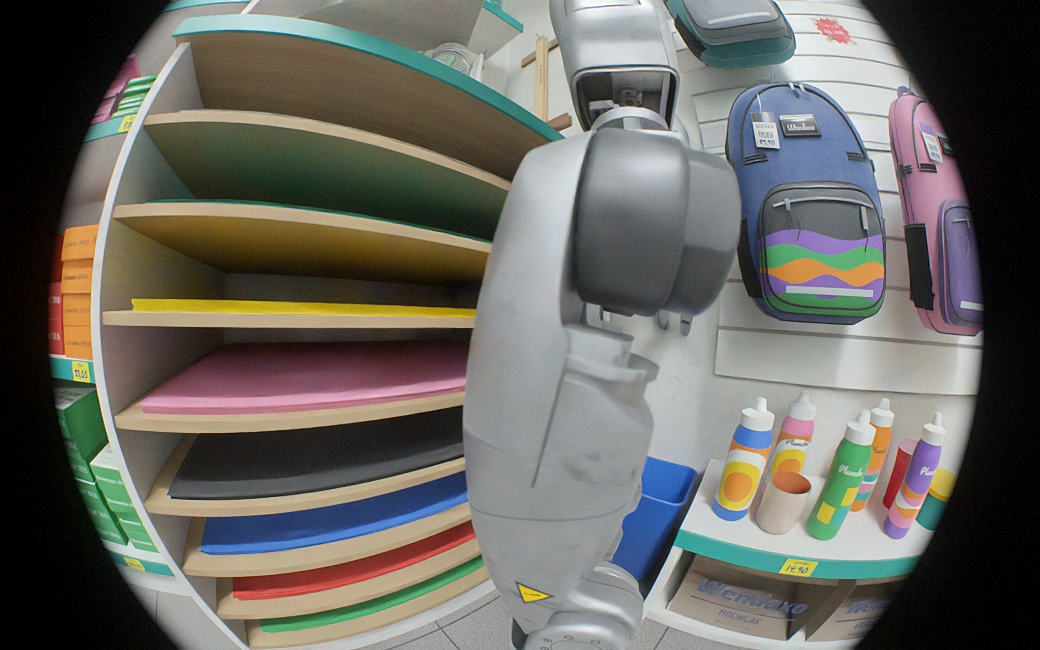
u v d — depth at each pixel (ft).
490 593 1.354
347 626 0.644
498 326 0.376
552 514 0.368
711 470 1.423
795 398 1.175
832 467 0.577
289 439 0.958
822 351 1.011
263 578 0.523
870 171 0.391
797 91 0.556
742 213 1.061
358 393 0.893
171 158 0.339
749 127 0.844
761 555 0.603
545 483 0.365
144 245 0.334
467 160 1.554
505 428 0.380
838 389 0.921
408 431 1.318
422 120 1.112
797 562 0.443
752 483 0.865
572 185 0.330
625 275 0.349
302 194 1.059
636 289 0.357
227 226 0.537
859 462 0.423
